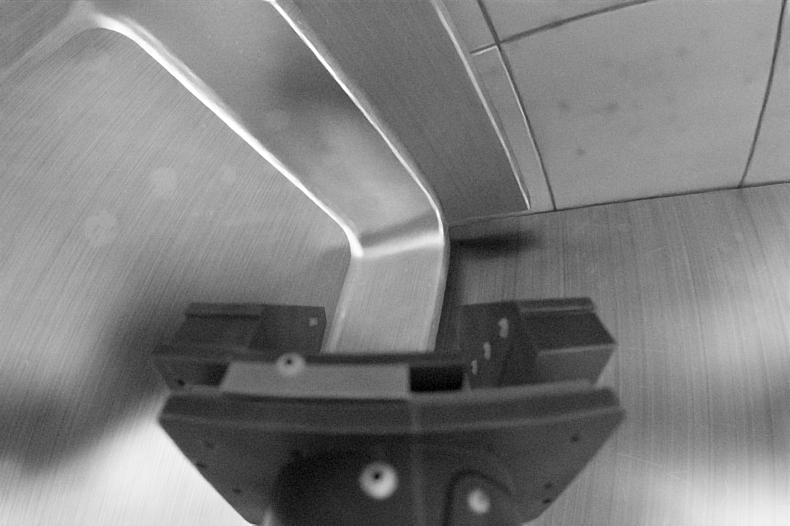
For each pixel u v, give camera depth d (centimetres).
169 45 12.5
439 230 21.8
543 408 5.8
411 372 7.1
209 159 15.2
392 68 21.2
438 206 21.6
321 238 21.4
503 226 37.0
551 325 8.4
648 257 25.9
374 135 17.0
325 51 13.6
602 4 15.8
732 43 14.0
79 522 8.3
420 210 21.6
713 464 15.9
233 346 7.3
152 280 12.6
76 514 8.3
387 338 20.0
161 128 13.0
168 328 13.0
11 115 7.7
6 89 7.4
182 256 13.8
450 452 5.9
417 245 22.4
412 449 5.8
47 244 9.1
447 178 30.1
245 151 17.0
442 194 32.3
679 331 21.6
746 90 16.1
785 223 18.9
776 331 16.7
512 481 7.1
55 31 8.4
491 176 28.4
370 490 5.0
